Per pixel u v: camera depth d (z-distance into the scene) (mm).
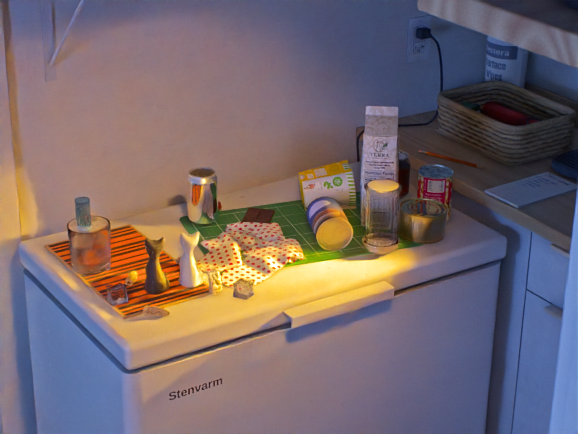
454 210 2846
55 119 2733
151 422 2397
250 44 2926
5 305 2819
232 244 2622
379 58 3142
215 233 2726
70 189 2816
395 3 3105
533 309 2788
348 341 2593
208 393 2445
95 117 2782
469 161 2978
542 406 2837
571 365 731
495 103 3175
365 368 2649
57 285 2539
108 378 2410
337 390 2629
